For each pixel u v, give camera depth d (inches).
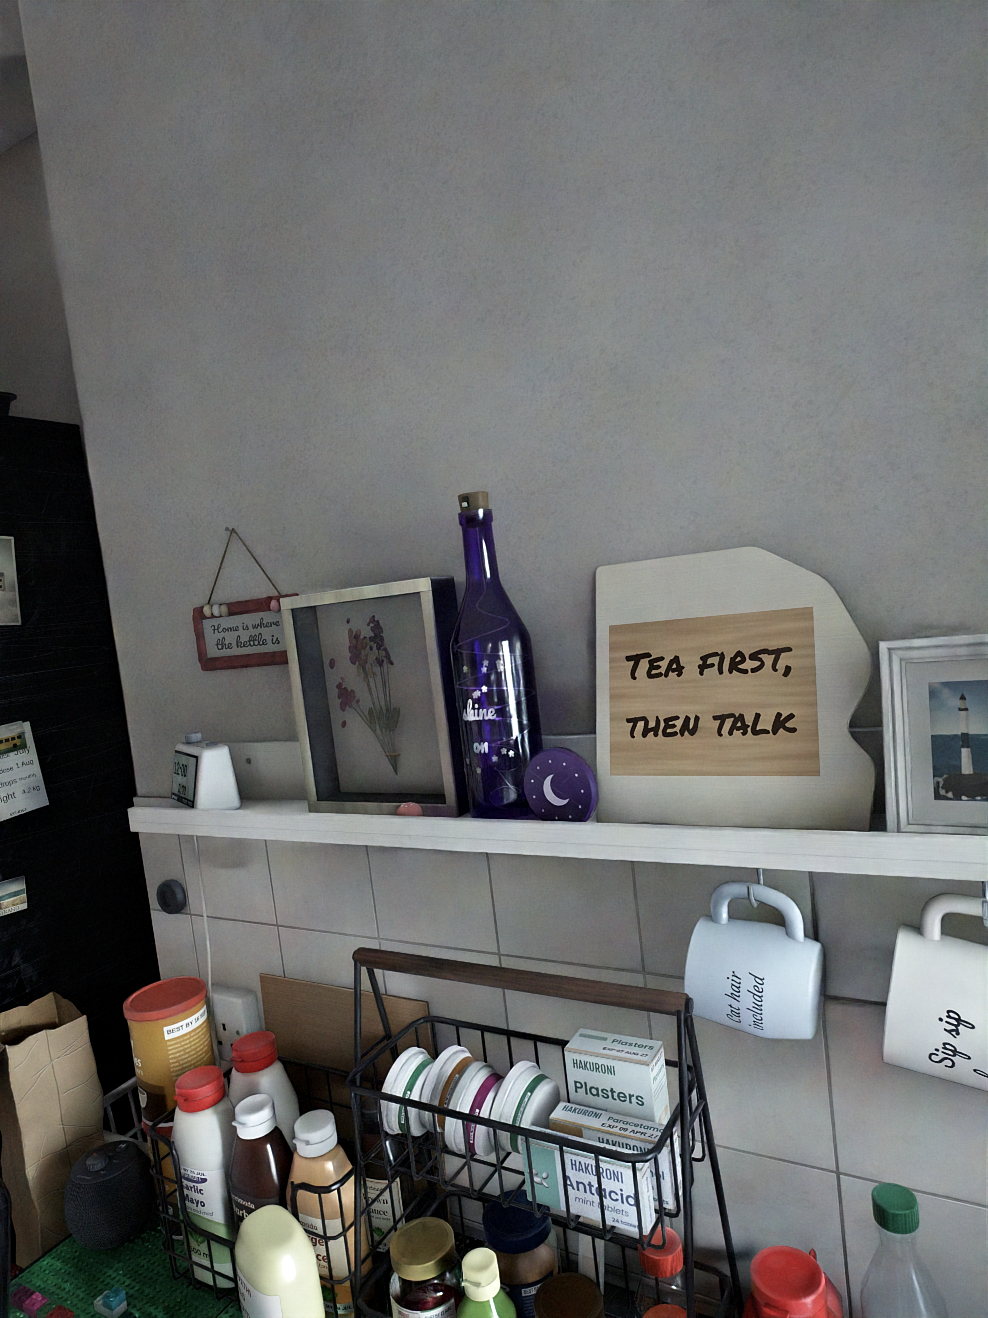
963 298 23.27
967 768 21.96
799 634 25.57
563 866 31.50
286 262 34.86
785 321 25.61
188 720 41.40
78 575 60.01
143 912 62.80
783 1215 28.88
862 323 24.58
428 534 33.03
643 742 27.65
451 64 30.06
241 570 38.34
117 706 62.02
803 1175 28.35
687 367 27.25
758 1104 28.83
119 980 60.76
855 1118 27.25
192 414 38.66
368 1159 28.85
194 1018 37.55
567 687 30.83
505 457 30.93
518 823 27.29
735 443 26.79
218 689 40.06
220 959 41.98
